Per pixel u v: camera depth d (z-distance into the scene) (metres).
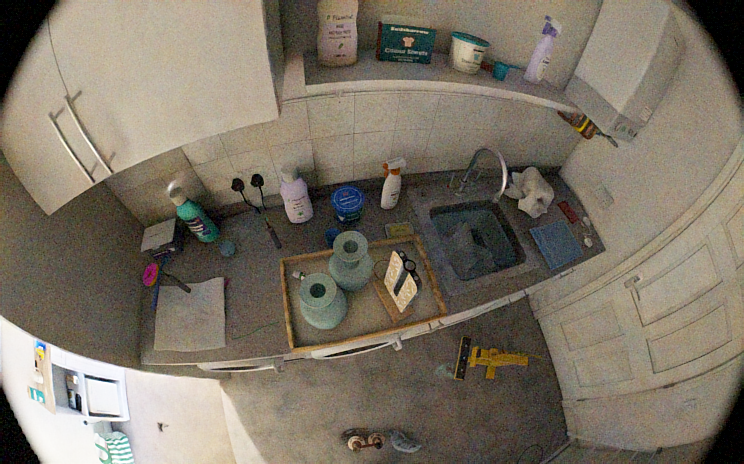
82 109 0.159
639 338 0.743
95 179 0.259
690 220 0.416
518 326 1.669
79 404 0.491
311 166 0.871
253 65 0.278
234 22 0.207
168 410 1.108
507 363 1.282
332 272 0.693
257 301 0.776
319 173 0.913
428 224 0.985
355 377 1.447
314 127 0.728
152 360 0.600
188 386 1.248
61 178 0.211
